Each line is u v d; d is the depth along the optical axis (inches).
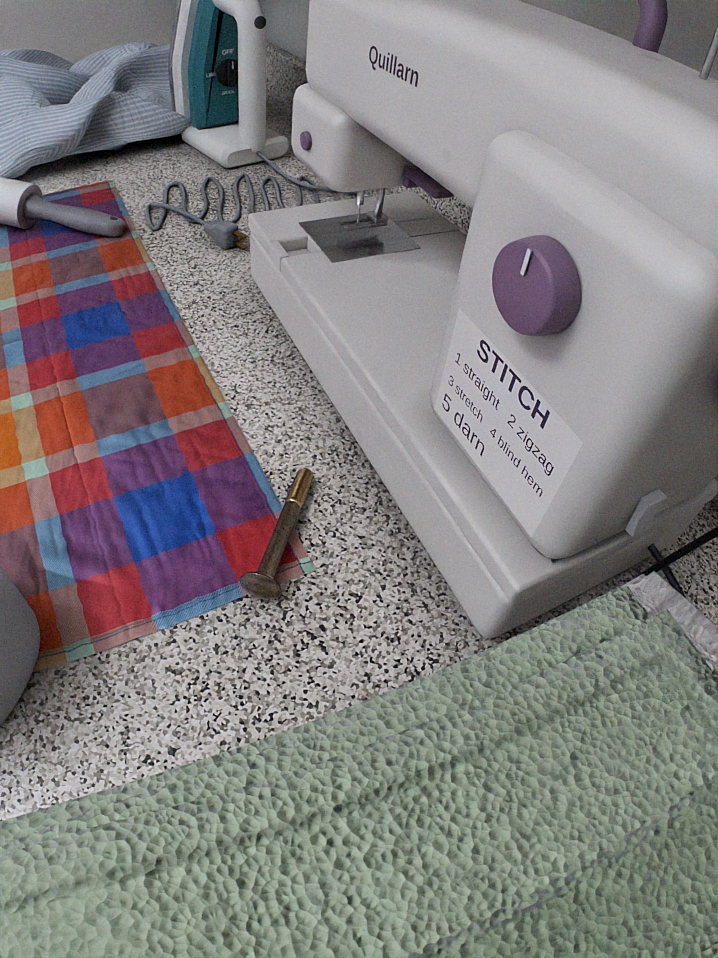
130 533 14.69
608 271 7.79
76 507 15.00
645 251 7.20
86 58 32.56
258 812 4.87
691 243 6.95
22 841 4.58
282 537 14.44
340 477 16.53
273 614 13.73
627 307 7.70
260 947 4.09
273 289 19.67
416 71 10.91
